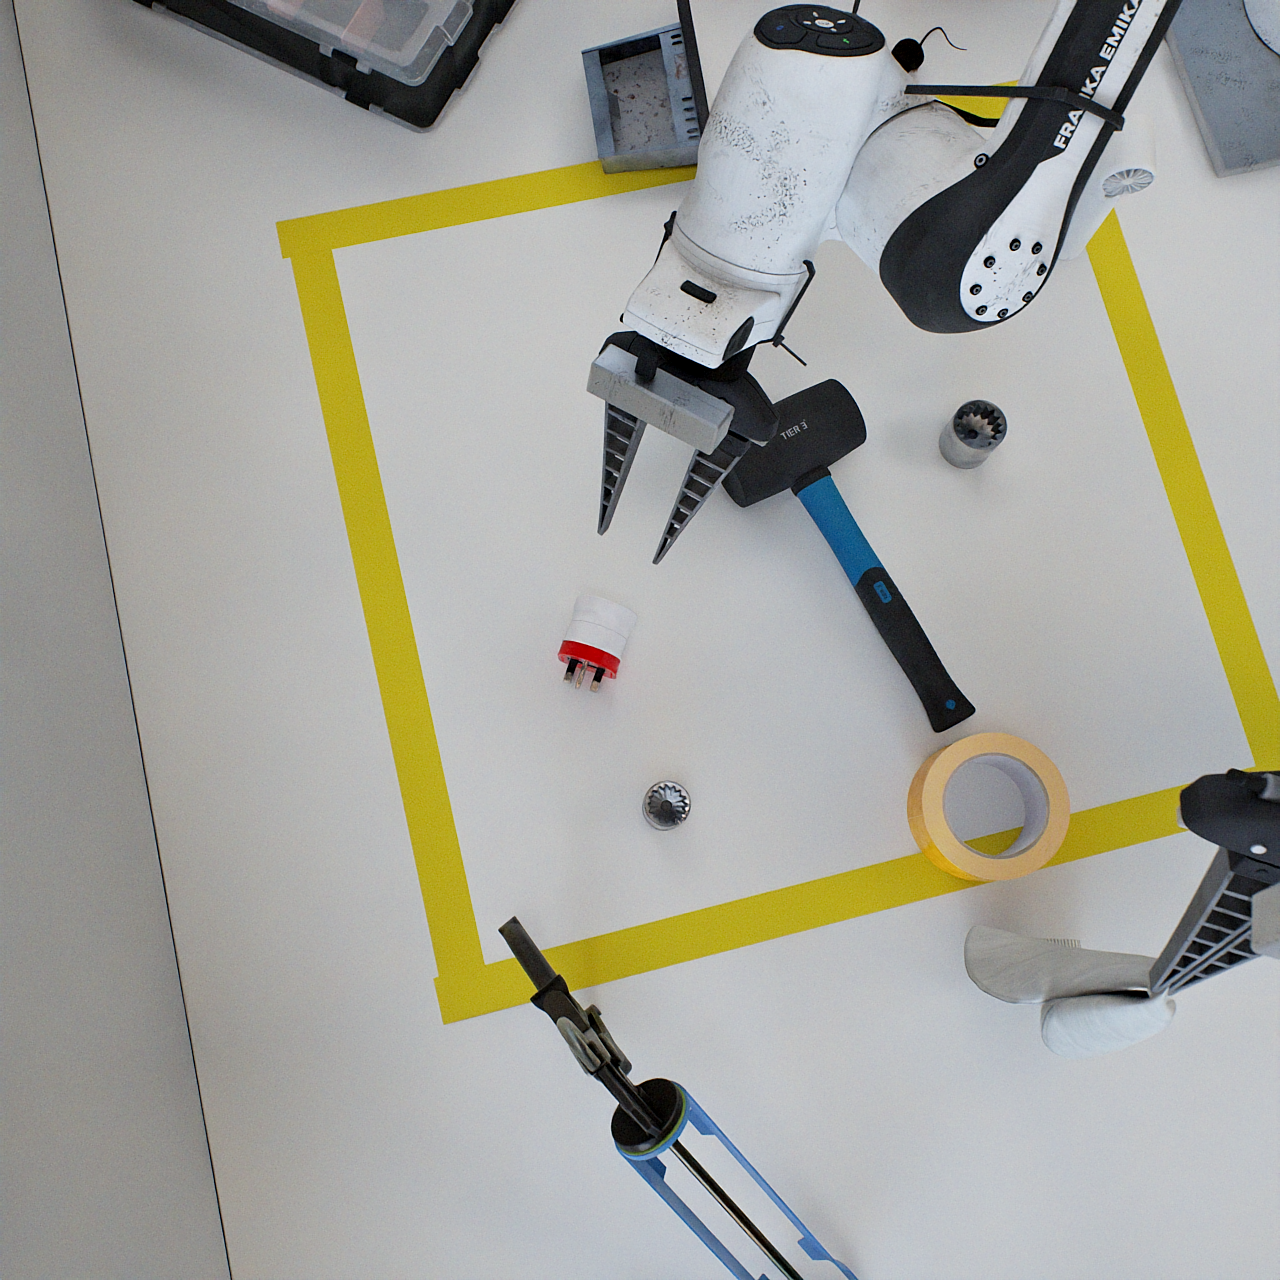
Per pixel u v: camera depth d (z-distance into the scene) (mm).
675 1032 977
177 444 1065
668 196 1123
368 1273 937
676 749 1022
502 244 1110
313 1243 940
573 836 1006
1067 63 653
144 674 1025
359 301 1096
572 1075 969
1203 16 1157
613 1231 947
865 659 1041
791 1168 959
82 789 875
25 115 1106
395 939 987
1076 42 649
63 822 830
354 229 1109
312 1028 972
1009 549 1063
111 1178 775
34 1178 681
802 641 1043
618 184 1124
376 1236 942
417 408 1077
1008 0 1171
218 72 1138
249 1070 964
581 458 1071
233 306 1092
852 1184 957
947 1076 975
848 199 754
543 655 1035
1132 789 1024
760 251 743
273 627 1035
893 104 735
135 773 987
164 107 1129
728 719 1028
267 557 1047
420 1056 969
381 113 1114
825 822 1013
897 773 1022
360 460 1066
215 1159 951
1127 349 1102
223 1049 967
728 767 1020
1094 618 1052
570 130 1134
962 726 1031
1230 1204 961
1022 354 1099
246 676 1026
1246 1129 972
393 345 1088
